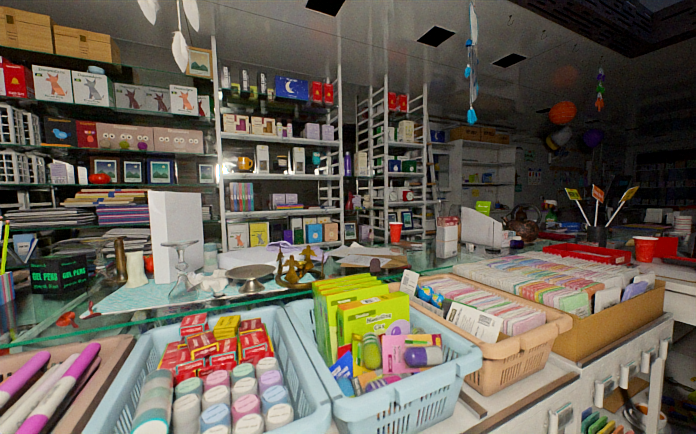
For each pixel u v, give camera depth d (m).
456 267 1.038
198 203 1.072
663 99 3.097
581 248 1.342
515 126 4.268
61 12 1.507
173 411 0.413
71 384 0.453
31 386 0.500
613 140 5.574
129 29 1.667
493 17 1.603
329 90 2.157
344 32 1.730
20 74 1.385
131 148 1.661
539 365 0.662
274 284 0.857
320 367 0.477
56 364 0.539
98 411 0.386
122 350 0.539
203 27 1.658
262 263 0.924
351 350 0.580
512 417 0.534
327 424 0.374
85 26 1.632
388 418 0.451
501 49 1.963
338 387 0.427
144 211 1.679
